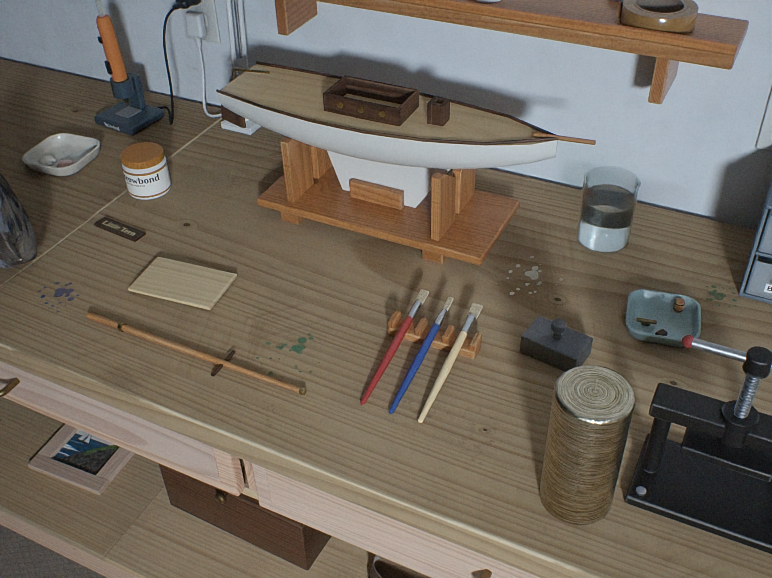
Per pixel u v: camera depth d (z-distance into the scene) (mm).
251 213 1231
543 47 1176
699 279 1089
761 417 758
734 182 1165
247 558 1477
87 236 1196
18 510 1566
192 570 1461
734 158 1145
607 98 1177
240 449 913
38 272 1135
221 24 1404
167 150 1378
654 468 834
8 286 1113
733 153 1141
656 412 778
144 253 1162
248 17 1372
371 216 1164
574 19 1016
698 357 979
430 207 1178
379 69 1317
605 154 1228
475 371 971
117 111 1454
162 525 1534
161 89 1554
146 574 1457
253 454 907
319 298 1078
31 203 1266
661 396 780
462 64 1248
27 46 1649
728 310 1042
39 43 1629
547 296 1071
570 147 1247
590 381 753
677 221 1190
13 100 1533
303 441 897
